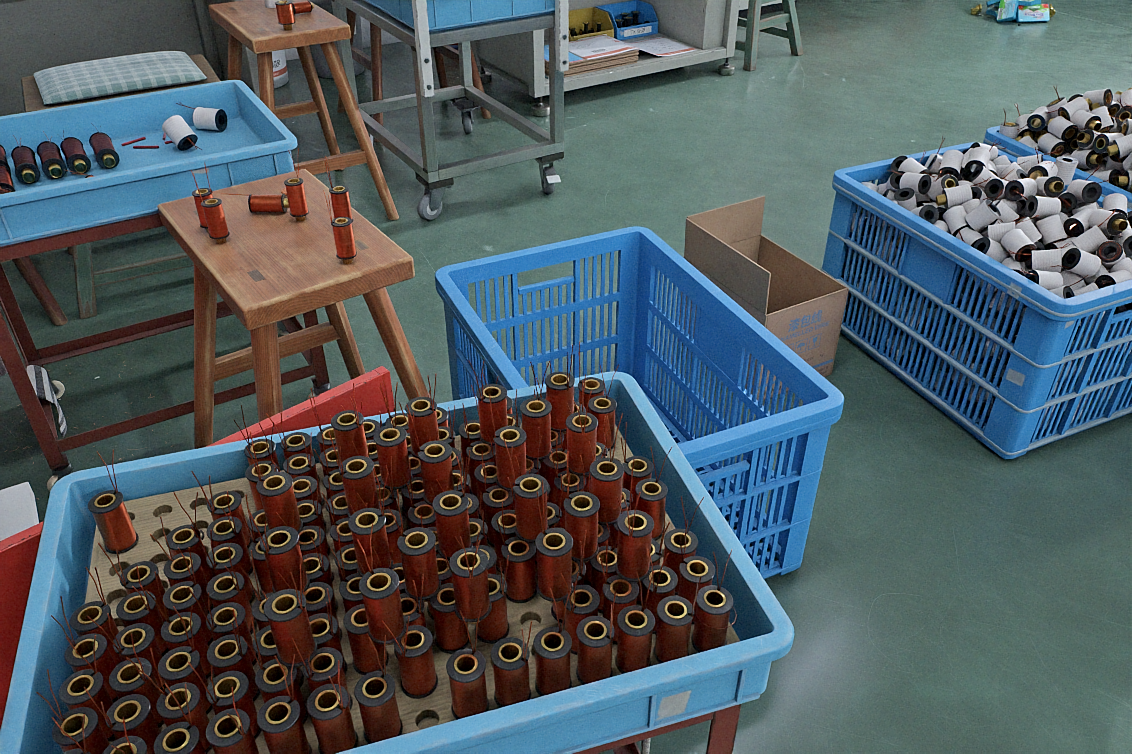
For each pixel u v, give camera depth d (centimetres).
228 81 173.4
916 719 125.7
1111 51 382.3
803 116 318.2
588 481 77.3
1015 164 184.1
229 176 147.4
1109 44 390.6
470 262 159.1
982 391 170.1
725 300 148.8
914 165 187.8
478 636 71.9
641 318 177.6
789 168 281.1
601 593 72.9
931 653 134.6
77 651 65.1
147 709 61.1
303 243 128.2
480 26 227.2
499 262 159.9
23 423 178.2
